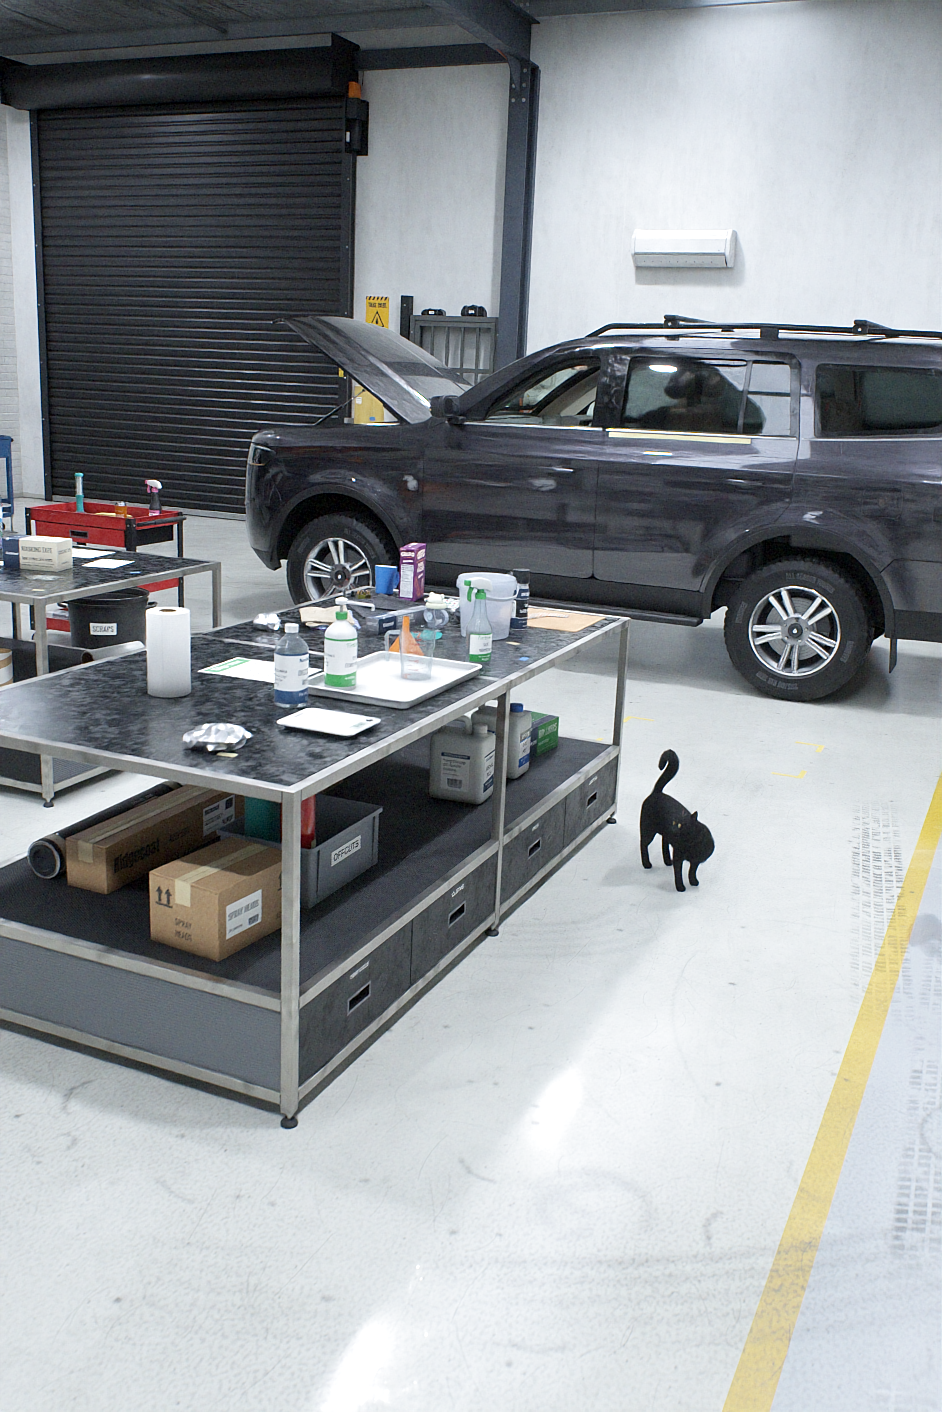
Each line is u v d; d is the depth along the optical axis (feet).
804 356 22.468
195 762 9.691
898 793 18.423
